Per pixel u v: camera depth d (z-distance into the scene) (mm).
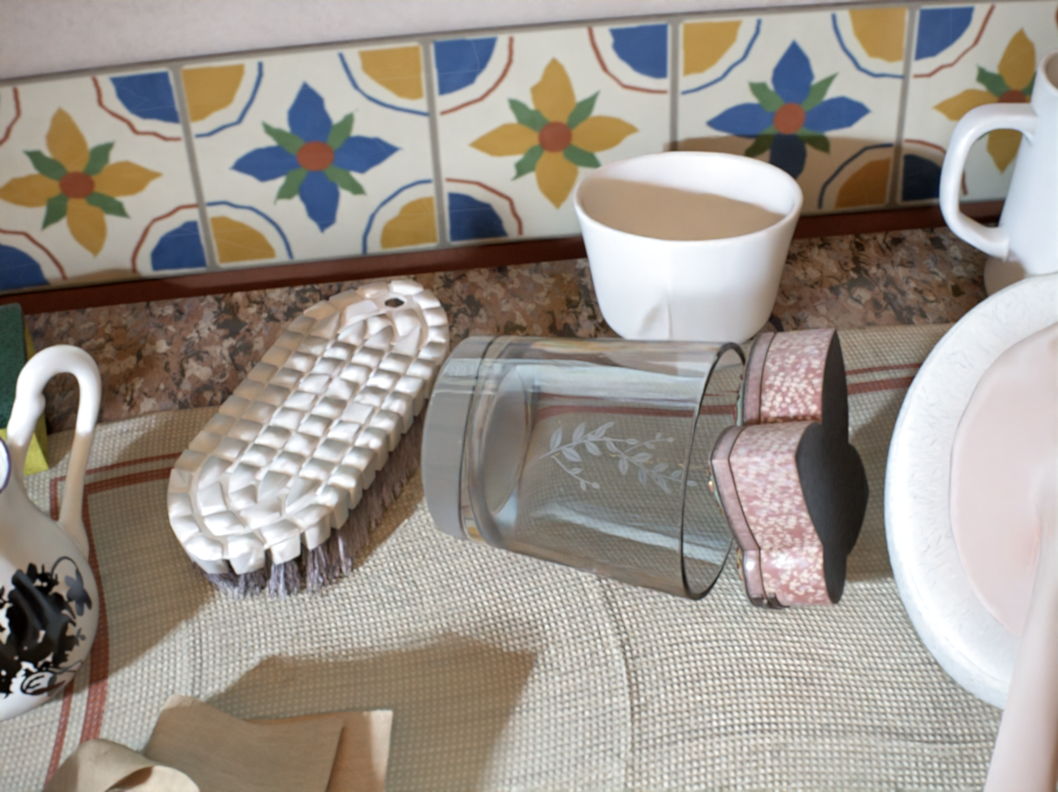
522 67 590
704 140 621
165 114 583
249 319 603
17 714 423
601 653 457
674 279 526
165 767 356
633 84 601
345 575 487
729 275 526
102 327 603
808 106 616
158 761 398
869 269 617
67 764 390
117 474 529
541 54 587
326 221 623
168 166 598
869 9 591
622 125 612
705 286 528
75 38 561
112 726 438
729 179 582
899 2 591
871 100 618
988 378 448
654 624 466
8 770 425
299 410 504
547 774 421
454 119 601
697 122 615
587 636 463
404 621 470
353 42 575
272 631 468
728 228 588
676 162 585
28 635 412
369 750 399
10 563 406
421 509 510
